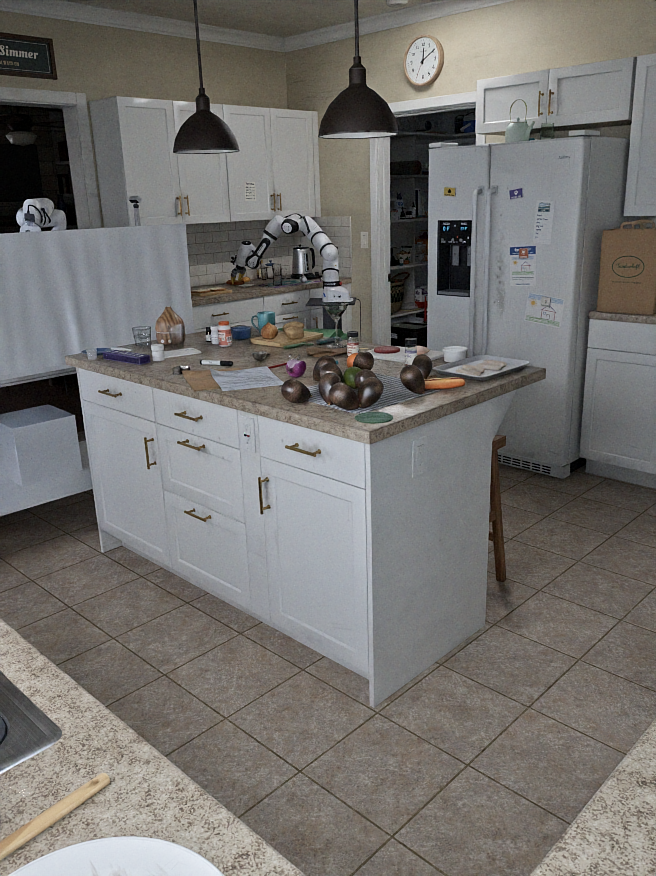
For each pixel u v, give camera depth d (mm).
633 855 702
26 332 3155
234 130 5110
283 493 2381
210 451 2598
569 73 3917
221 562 2737
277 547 2467
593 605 2842
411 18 4837
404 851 1804
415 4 4725
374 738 2183
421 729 2213
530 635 2663
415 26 4852
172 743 2189
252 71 5505
